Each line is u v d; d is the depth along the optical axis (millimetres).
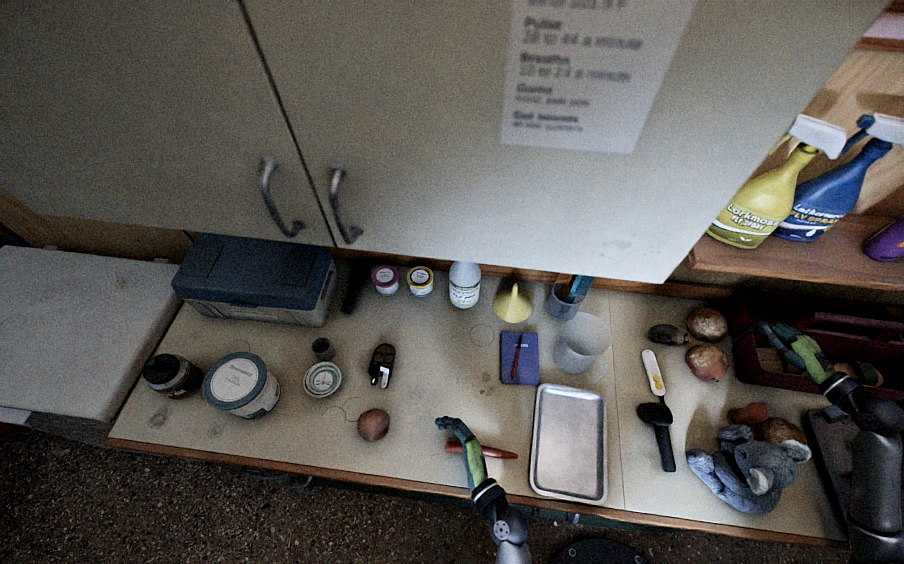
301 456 974
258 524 1626
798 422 1039
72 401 1045
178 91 481
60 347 1123
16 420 1035
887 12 660
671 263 633
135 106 508
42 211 730
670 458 952
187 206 665
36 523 1615
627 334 1165
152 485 1695
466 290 1110
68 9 415
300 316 1090
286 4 385
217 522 1628
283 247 1099
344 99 462
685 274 1162
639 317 1196
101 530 1607
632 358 1125
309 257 1080
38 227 1387
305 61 430
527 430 1016
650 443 1005
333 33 402
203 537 1600
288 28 403
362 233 663
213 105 492
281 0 382
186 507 1654
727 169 477
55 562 1549
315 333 1149
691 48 373
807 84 387
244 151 548
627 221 569
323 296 1098
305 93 462
